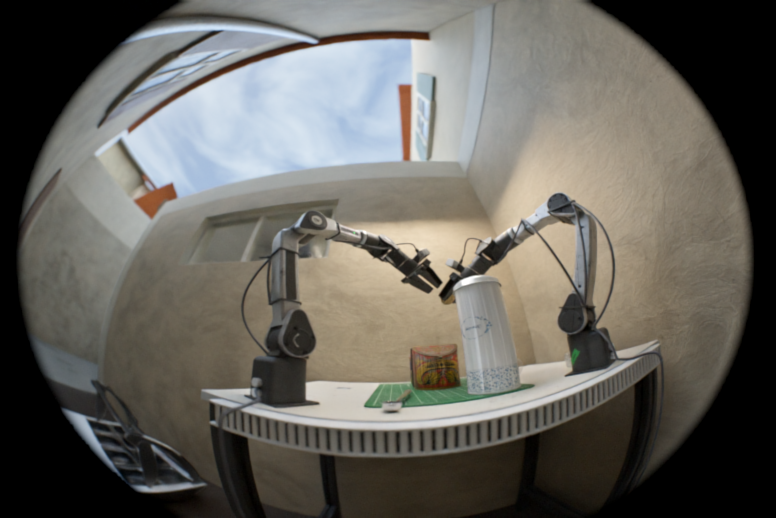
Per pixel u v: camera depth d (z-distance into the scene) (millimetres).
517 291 936
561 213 358
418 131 3081
